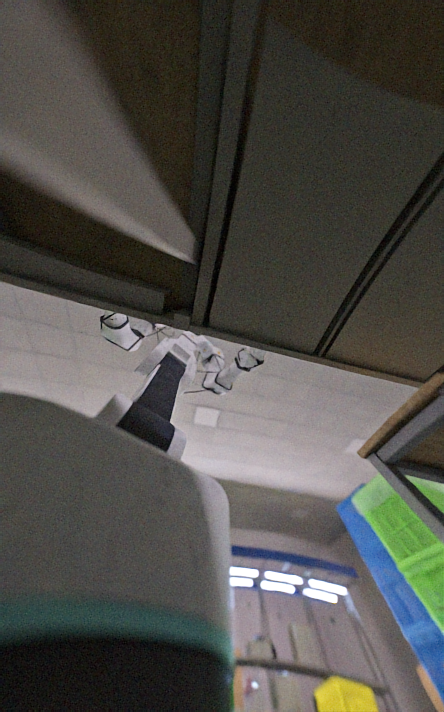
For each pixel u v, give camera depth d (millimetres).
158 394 487
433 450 391
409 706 5253
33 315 2861
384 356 500
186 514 249
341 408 3984
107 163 91
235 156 335
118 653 166
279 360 3357
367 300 426
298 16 339
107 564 178
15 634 144
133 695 165
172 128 370
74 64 76
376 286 413
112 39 342
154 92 357
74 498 186
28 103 63
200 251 408
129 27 339
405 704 5311
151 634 179
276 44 279
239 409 3927
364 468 5019
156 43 342
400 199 349
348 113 304
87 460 210
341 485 5404
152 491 236
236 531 6642
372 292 418
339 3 339
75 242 445
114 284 387
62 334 3005
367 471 5079
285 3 335
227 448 4550
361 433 4375
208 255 368
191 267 435
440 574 1486
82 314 2858
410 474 390
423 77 371
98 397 3643
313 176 326
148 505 224
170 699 176
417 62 365
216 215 339
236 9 269
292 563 4588
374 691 4485
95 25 340
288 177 325
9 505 164
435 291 425
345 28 346
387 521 1804
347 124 307
